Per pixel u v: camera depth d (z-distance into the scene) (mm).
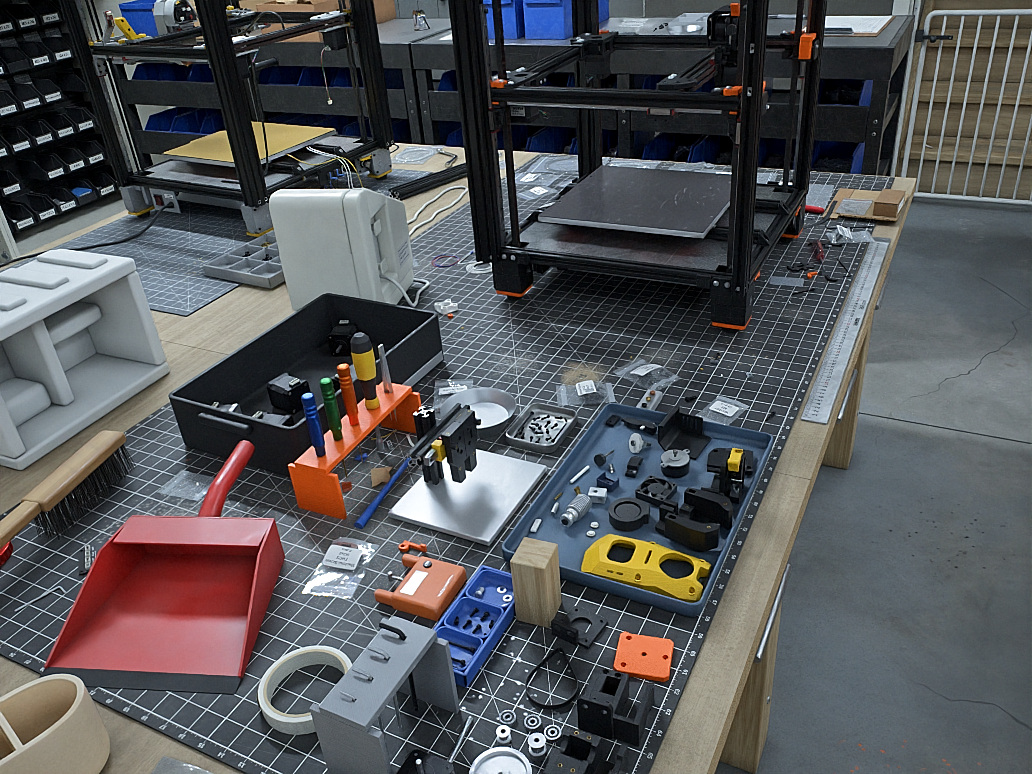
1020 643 1784
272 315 1640
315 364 1441
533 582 886
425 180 2213
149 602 991
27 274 1319
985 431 2412
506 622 915
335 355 1458
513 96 1393
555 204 1610
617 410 1240
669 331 1455
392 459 1200
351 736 725
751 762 1567
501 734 790
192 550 1054
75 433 1322
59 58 4105
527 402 1299
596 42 1660
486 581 973
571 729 769
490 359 1421
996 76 4088
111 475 1195
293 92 3249
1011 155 3778
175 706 865
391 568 1012
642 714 779
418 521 1065
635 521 1023
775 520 1035
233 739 826
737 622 905
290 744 816
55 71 4306
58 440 1296
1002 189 3861
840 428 2260
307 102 3242
